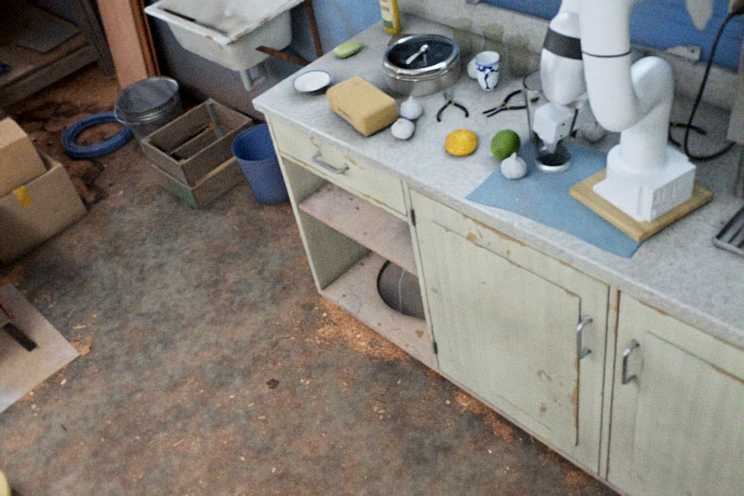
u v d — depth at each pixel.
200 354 2.583
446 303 1.957
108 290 2.895
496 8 2.002
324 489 2.139
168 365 2.571
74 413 2.487
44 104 4.046
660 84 1.309
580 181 1.589
